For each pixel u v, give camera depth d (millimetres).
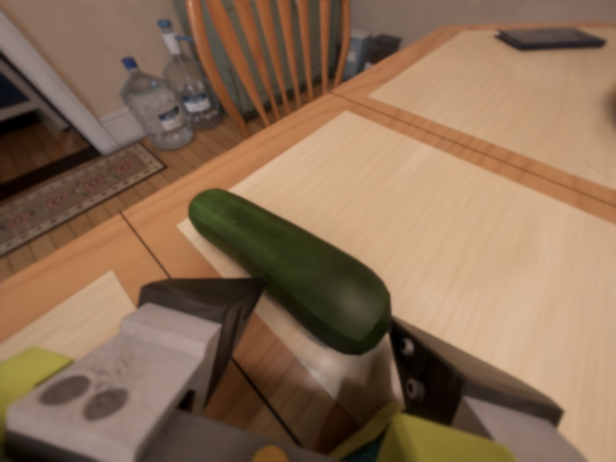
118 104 1318
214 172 216
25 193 1202
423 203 191
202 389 57
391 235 172
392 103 292
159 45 1310
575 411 111
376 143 241
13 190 1209
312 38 1603
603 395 115
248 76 537
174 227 179
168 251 166
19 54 960
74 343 130
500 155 229
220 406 113
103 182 1240
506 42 421
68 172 1298
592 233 172
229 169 219
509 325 134
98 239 172
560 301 142
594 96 299
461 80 330
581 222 178
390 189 201
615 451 103
